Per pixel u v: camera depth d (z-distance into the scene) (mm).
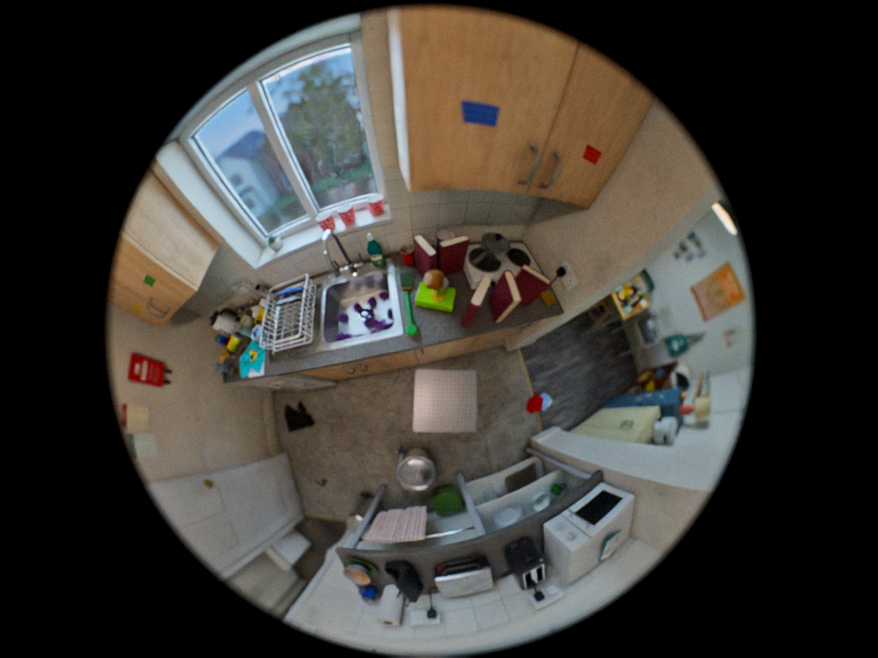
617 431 773
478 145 269
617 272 432
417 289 852
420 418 1443
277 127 215
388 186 561
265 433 1141
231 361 676
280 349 709
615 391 1442
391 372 1592
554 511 433
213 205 270
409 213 721
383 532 570
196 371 560
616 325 1794
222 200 312
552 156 272
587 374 1551
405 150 277
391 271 891
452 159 305
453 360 1637
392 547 645
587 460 626
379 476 1226
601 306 1906
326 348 737
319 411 1426
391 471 1252
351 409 1454
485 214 796
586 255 571
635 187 204
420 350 988
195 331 598
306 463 1206
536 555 255
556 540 278
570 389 1501
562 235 674
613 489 338
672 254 683
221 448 564
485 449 1331
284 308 825
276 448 1188
